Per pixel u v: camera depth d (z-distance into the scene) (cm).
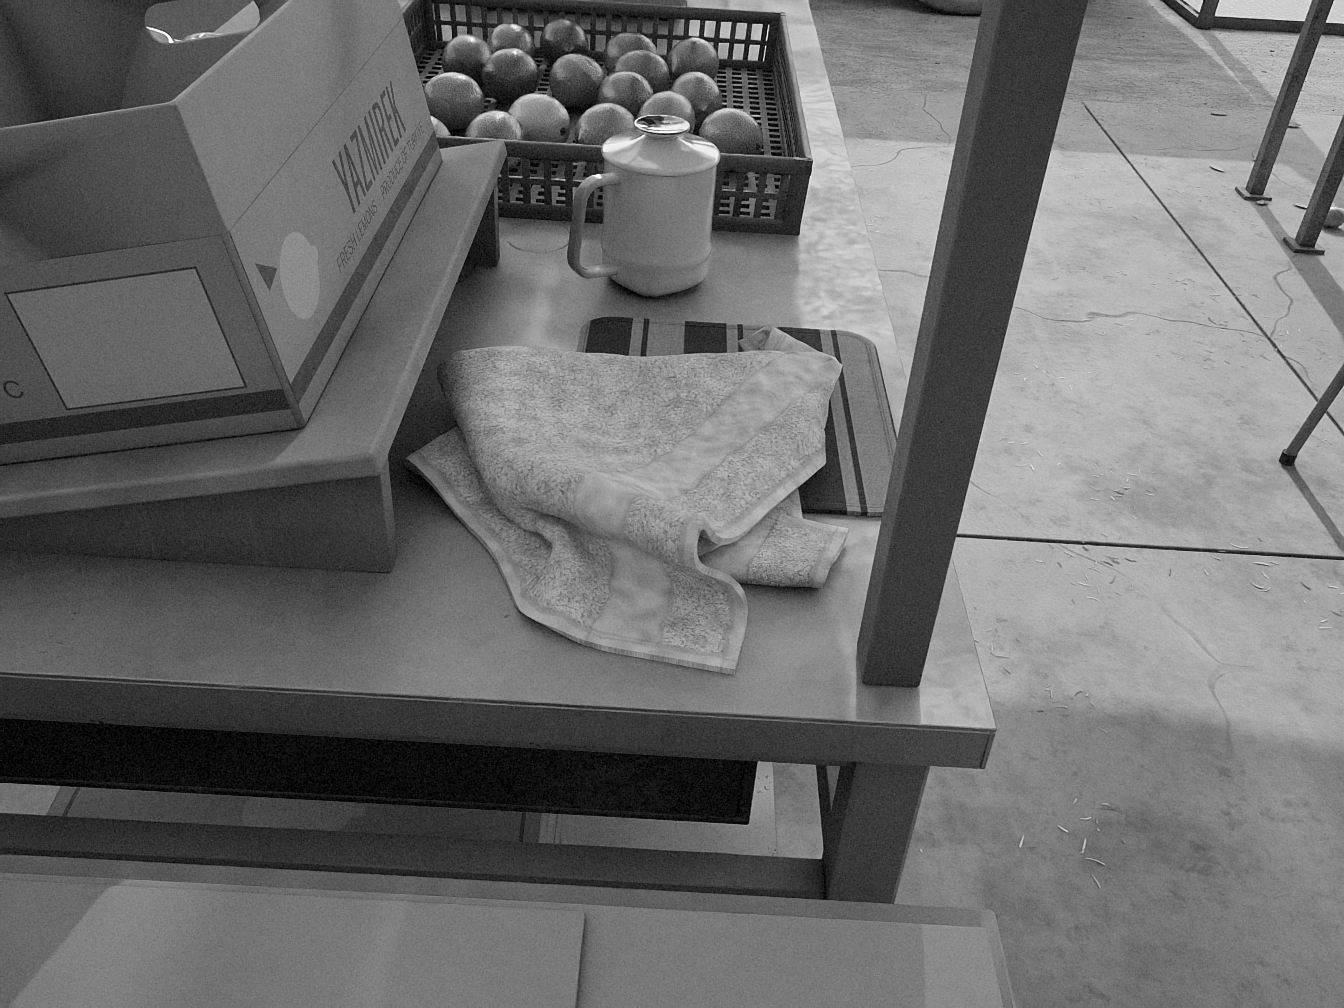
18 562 65.4
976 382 50.5
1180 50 480.5
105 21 88.2
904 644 59.4
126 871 56.9
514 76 126.5
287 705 59.6
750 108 134.5
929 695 60.8
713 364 79.1
